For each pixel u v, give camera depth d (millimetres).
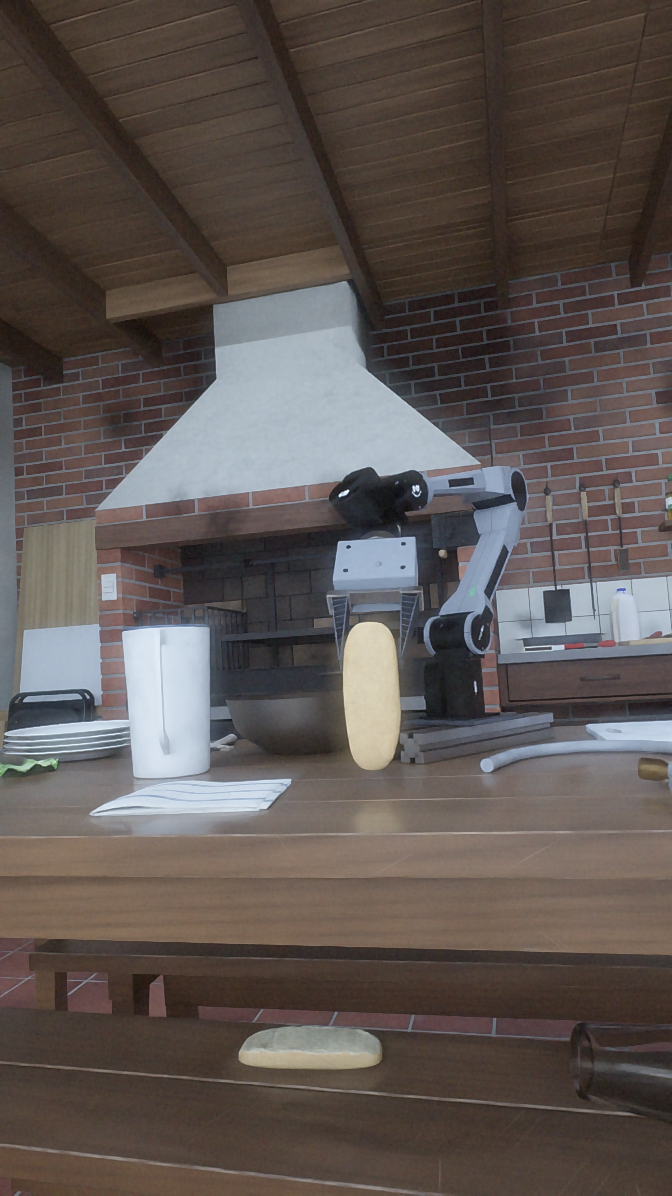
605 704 3440
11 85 2304
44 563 4132
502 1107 715
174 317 3846
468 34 2221
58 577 4090
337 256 3274
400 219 3121
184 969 1155
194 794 789
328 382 3277
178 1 2054
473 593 1134
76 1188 813
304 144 2443
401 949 1129
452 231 3231
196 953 1164
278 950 1156
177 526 3211
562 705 3488
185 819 685
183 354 4078
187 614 3853
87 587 4032
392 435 3086
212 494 3197
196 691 1002
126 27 2125
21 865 652
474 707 1082
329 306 3341
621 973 1019
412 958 1092
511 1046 827
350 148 2680
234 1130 705
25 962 2399
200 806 714
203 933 658
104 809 727
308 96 2423
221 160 2697
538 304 3646
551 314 3624
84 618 3997
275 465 3174
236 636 3156
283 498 3117
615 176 2927
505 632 3557
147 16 2094
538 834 553
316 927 635
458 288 3728
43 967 1207
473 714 1080
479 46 2266
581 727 1316
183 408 4053
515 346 3652
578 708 3465
